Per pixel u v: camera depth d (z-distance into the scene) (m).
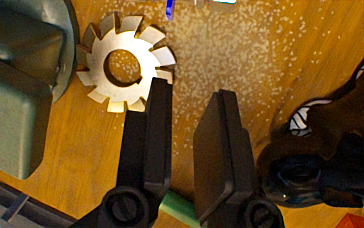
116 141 0.267
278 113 0.235
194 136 0.114
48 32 0.186
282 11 0.199
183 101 0.241
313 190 0.180
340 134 0.170
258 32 0.208
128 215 0.064
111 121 0.258
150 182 0.066
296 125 0.220
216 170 0.082
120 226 0.062
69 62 0.223
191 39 0.217
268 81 0.224
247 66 0.221
